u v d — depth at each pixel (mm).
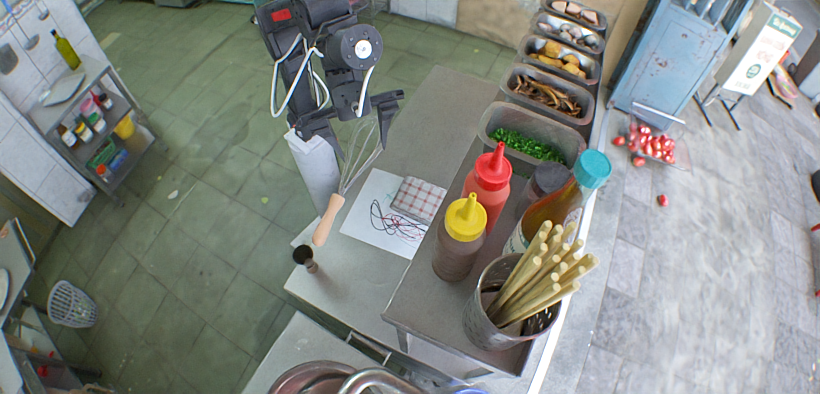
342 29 417
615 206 1791
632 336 1440
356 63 431
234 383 1323
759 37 1505
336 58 434
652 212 1778
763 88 2586
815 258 1591
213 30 2628
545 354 1414
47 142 1337
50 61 1244
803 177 1984
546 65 623
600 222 1741
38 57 1155
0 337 689
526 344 430
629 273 1599
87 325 1324
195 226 1694
